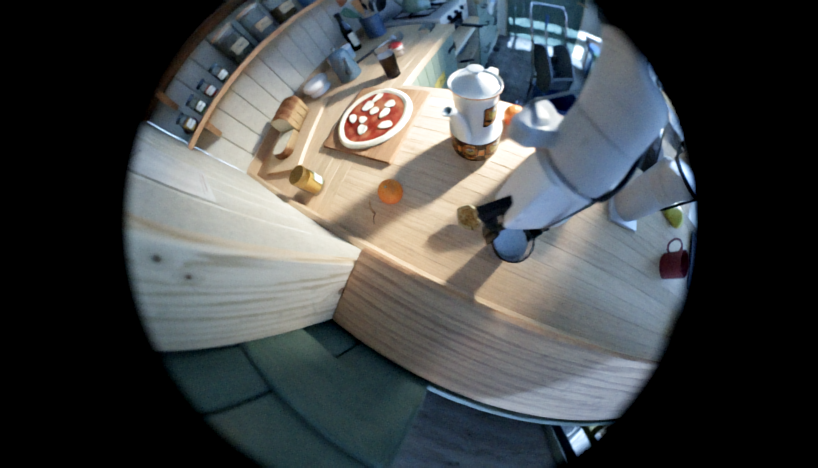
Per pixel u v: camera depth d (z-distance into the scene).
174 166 0.123
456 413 0.731
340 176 0.545
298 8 0.409
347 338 0.238
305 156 0.623
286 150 0.603
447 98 0.506
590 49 0.855
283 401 0.085
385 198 0.429
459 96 0.262
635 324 0.205
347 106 0.625
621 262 0.270
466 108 0.287
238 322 0.102
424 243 0.430
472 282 0.382
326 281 0.205
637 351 0.170
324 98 0.663
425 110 0.516
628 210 0.244
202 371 0.054
